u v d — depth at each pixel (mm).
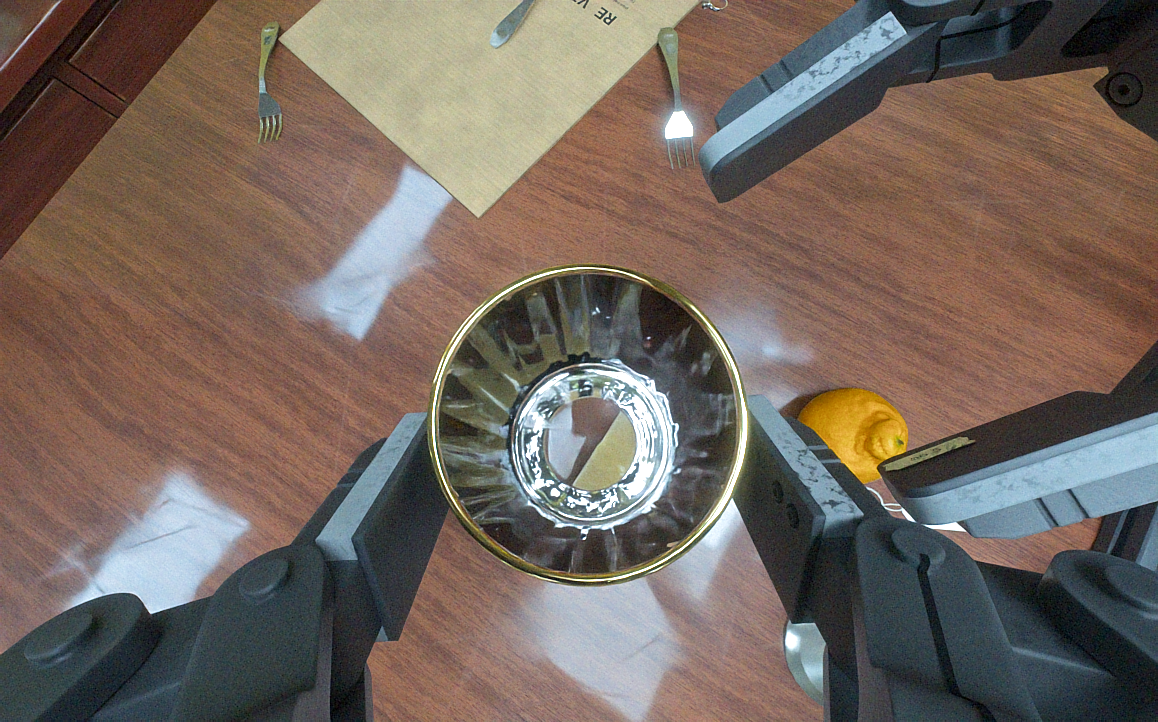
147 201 453
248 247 431
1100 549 313
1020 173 379
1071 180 373
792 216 389
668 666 328
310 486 379
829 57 77
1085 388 340
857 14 79
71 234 453
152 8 574
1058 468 66
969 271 366
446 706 335
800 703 316
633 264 393
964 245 370
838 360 361
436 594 352
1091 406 73
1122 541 308
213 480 387
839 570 55
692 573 339
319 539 59
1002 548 324
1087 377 342
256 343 410
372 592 63
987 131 389
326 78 460
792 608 66
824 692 58
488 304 83
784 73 84
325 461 382
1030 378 345
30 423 414
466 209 419
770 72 85
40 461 406
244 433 393
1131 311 349
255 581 50
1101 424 66
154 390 410
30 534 392
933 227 376
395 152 438
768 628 327
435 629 347
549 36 446
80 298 437
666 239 395
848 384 356
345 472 378
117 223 451
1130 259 356
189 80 480
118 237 447
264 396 399
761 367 365
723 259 387
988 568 53
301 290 417
